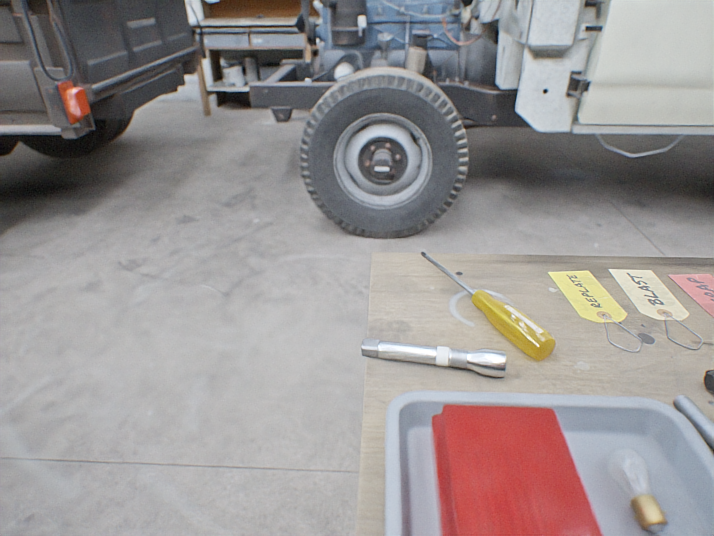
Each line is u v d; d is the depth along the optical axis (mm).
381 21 2525
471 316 477
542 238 2307
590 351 430
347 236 2348
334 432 1328
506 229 2394
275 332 1711
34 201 2775
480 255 582
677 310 480
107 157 3466
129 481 1205
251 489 1182
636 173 3057
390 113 2001
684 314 474
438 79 2394
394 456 309
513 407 348
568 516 295
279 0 4490
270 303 1866
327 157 2114
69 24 1824
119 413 1396
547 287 520
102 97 2068
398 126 2086
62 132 1937
